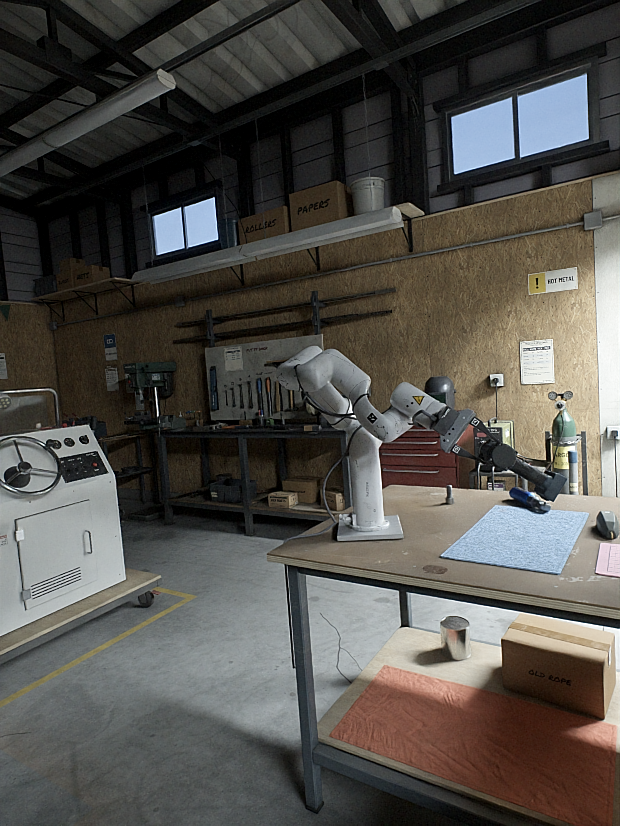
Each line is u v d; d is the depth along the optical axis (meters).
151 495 5.853
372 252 4.126
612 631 2.416
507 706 1.630
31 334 6.305
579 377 3.434
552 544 1.373
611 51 3.241
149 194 5.519
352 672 2.243
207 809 1.582
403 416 1.380
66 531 2.728
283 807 1.568
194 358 5.278
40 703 2.187
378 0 3.353
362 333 4.245
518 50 3.516
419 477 3.575
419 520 1.690
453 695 1.704
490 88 3.553
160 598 3.171
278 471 4.851
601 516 1.452
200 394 5.284
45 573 2.627
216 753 1.816
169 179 5.343
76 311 6.235
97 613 2.720
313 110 4.275
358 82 4.042
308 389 1.472
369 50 3.249
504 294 3.630
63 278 5.825
